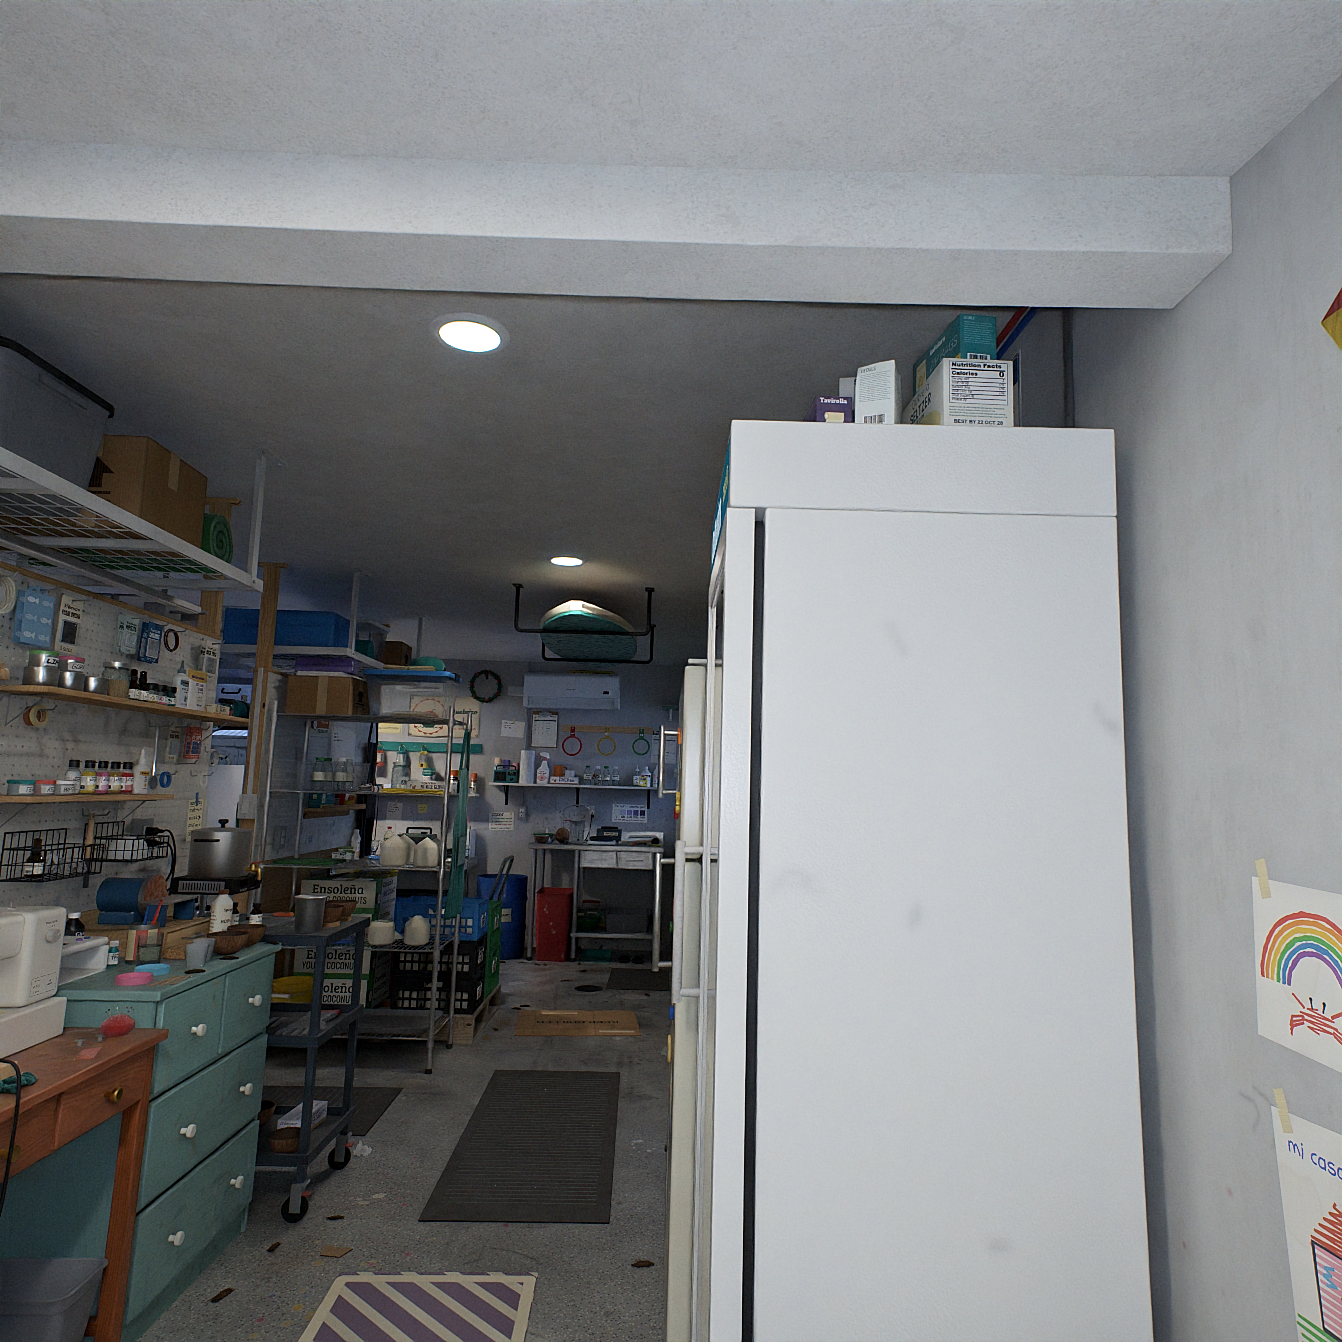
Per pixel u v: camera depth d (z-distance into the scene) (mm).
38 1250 2147
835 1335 1323
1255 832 1197
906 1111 1362
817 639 1455
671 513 3541
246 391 2551
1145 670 1477
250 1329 2289
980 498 1485
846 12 1012
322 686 4559
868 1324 1325
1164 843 1408
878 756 1431
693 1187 1989
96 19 1068
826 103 1162
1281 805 1150
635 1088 4132
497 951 5500
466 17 1037
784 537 1477
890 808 1420
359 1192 3035
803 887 1404
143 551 2694
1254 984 1194
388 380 2447
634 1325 2337
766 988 1385
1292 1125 1120
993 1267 1335
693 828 2081
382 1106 3810
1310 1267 1089
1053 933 1396
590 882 7692
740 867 1408
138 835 2900
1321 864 1080
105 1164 2171
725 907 1400
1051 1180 1351
